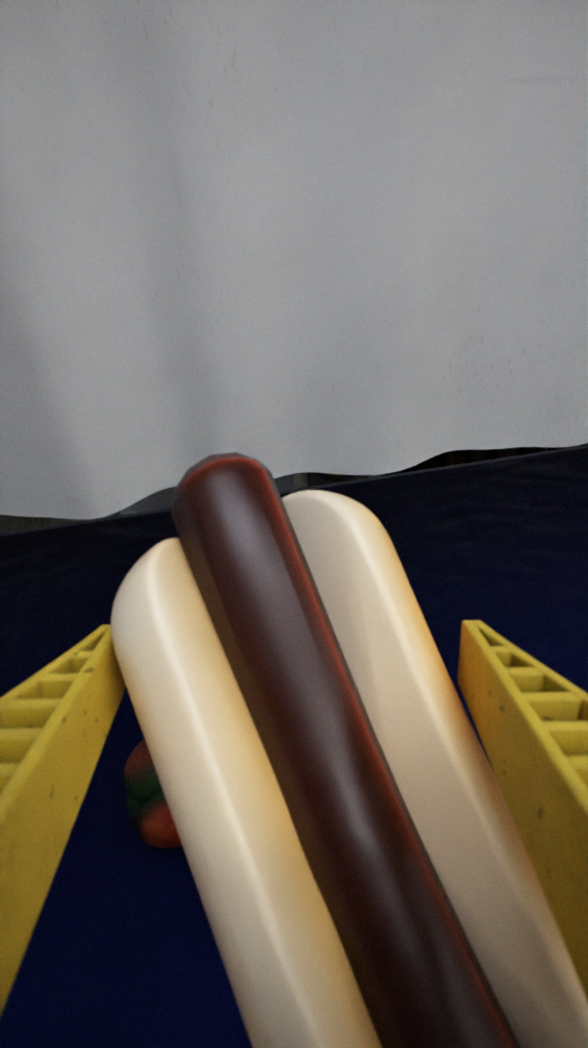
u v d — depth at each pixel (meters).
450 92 0.483
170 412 0.626
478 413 0.673
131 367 0.589
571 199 0.551
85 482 0.620
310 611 0.130
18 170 0.464
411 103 0.478
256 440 0.642
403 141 0.493
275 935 0.113
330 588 0.136
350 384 0.616
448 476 0.666
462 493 0.643
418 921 0.119
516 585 0.544
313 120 0.489
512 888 0.119
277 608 0.127
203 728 0.120
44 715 0.111
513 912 0.119
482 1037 0.112
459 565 0.566
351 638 0.134
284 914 0.116
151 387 0.608
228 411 0.615
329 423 0.645
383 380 0.611
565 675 0.473
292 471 0.683
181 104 0.465
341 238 0.537
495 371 0.643
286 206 0.524
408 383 0.618
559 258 0.580
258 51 0.458
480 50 0.478
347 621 0.134
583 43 0.487
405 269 0.551
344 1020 0.113
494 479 0.657
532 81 0.498
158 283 0.549
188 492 0.129
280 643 0.127
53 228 0.494
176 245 0.526
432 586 0.549
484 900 0.122
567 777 0.091
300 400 0.633
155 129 0.478
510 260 0.579
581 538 0.583
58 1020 0.334
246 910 0.116
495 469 0.670
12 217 0.478
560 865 0.093
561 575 0.550
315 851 0.124
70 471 0.611
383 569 0.131
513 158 0.529
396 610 0.130
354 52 0.462
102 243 0.522
